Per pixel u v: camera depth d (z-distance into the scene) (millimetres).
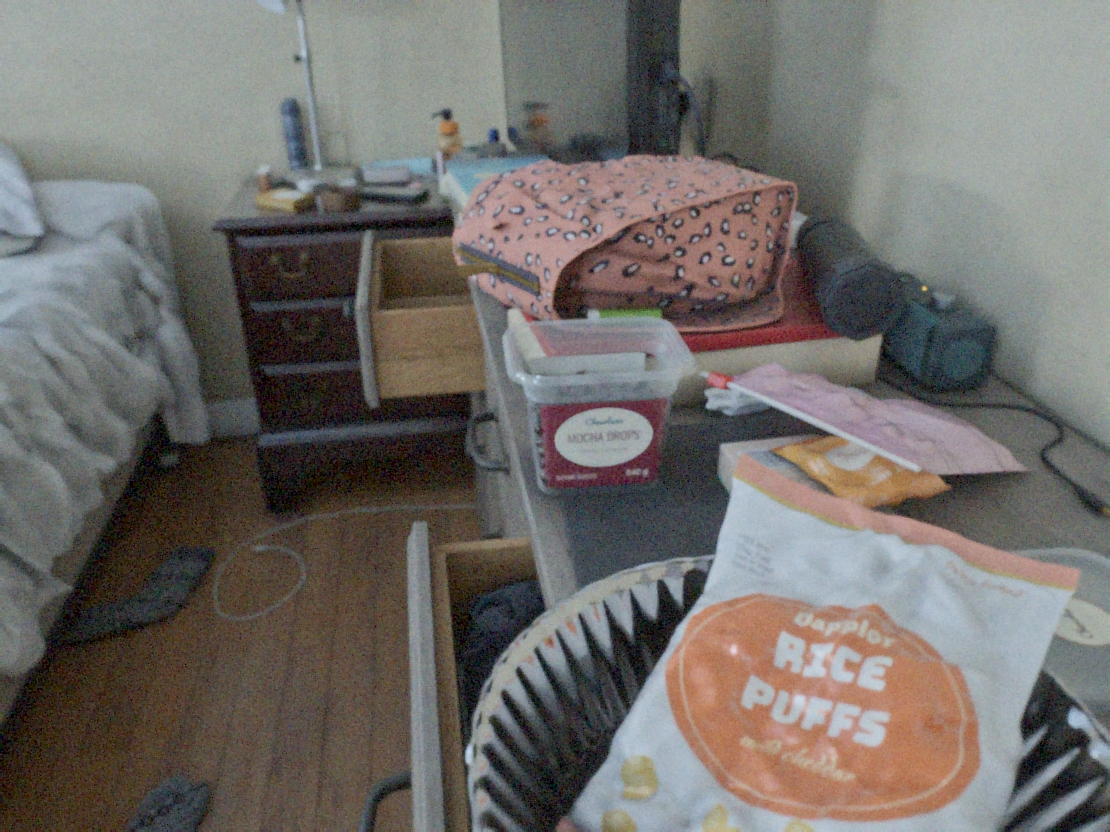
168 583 1906
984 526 652
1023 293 868
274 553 2035
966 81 930
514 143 1784
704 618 435
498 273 827
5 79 2080
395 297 1630
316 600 1881
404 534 2095
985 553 451
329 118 2224
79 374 1555
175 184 2239
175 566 1952
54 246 1864
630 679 479
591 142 1182
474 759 375
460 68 2218
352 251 1915
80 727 1574
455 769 539
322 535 2097
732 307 861
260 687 1655
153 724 1578
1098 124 757
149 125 2169
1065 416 825
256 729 1563
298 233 1918
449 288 1638
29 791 1452
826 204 1267
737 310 853
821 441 682
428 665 595
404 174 2124
